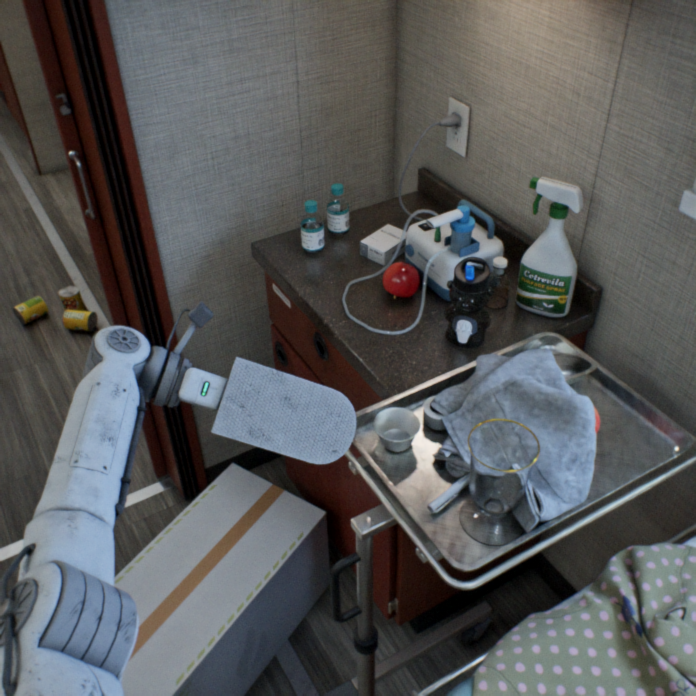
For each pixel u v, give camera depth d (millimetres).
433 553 1025
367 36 1742
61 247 3366
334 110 1805
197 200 1748
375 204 1842
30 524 736
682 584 1105
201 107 1630
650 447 1162
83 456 785
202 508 1871
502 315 1495
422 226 1549
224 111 1662
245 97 1670
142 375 934
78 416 832
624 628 1063
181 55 1548
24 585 645
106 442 809
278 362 1890
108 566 720
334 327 1476
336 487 1826
